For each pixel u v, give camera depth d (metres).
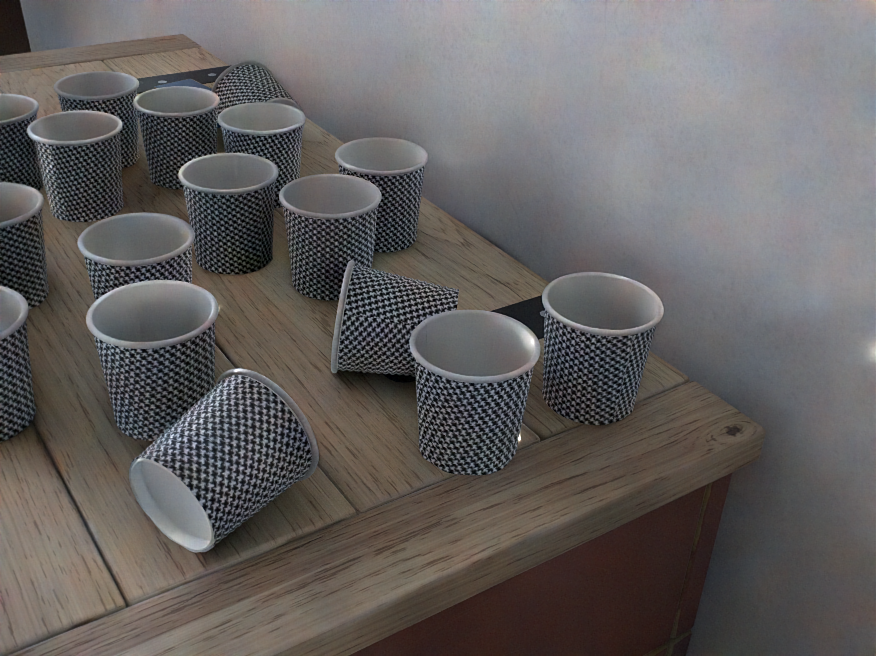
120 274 0.531
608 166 0.628
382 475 0.483
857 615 0.553
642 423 0.528
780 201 0.524
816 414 0.541
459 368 0.513
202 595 0.414
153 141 0.731
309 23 0.916
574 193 0.663
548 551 0.464
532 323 0.608
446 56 0.745
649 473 0.493
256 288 0.631
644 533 0.527
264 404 0.435
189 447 0.415
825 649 0.580
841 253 0.501
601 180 0.637
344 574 0.427
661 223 0.602
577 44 0.623
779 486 0.577
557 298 0.534
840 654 0.571
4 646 0.388
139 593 0.414
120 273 0.531
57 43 1.706
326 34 0.894
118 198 0.709
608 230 0.645
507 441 0.483
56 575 0.420
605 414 0.522
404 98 0.811
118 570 0.424
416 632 0.453
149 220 0.577
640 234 0.620
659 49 0.567
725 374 0.590
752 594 0.620
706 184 0.564
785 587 0.594
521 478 0.486
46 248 0.664
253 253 0.641
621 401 0.521
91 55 1.018
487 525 0.457
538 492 0.478
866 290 0.494
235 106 0.732
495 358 0.507
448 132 0.771
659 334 0.630
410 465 0.491
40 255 0.593
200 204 0.617
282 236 0.694
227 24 1.075
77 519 0.449
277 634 0.398
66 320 0.590
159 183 0.752
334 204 0.642
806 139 0.501
